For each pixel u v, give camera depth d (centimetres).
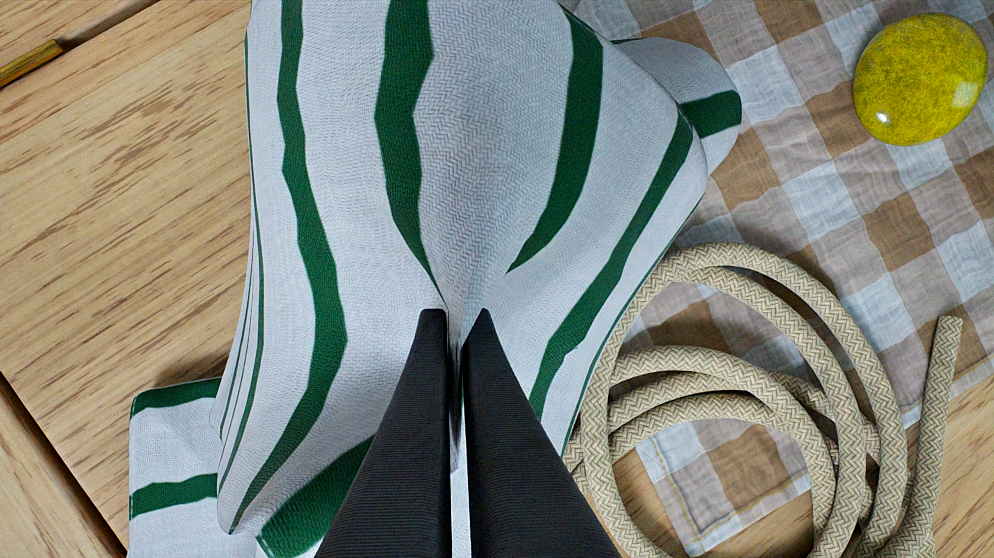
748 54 30.2
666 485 27.8
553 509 6.0
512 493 6.1
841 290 29.7
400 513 5.9
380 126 10.1
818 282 28.6
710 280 27.9
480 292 8.8
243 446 13.9
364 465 6.5
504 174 9.3
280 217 13.0
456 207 9.0
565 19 11.3
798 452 28.8
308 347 12.7
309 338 12.7
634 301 26.1
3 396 24.2
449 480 6.7
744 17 30.3
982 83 29.6
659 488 27.7
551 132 10.4
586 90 11.3
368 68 10.5
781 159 30.0
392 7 10.4
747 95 30.0
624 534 26.1
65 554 24.0
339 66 11.1
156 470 23.3
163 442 23.4
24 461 24.1
